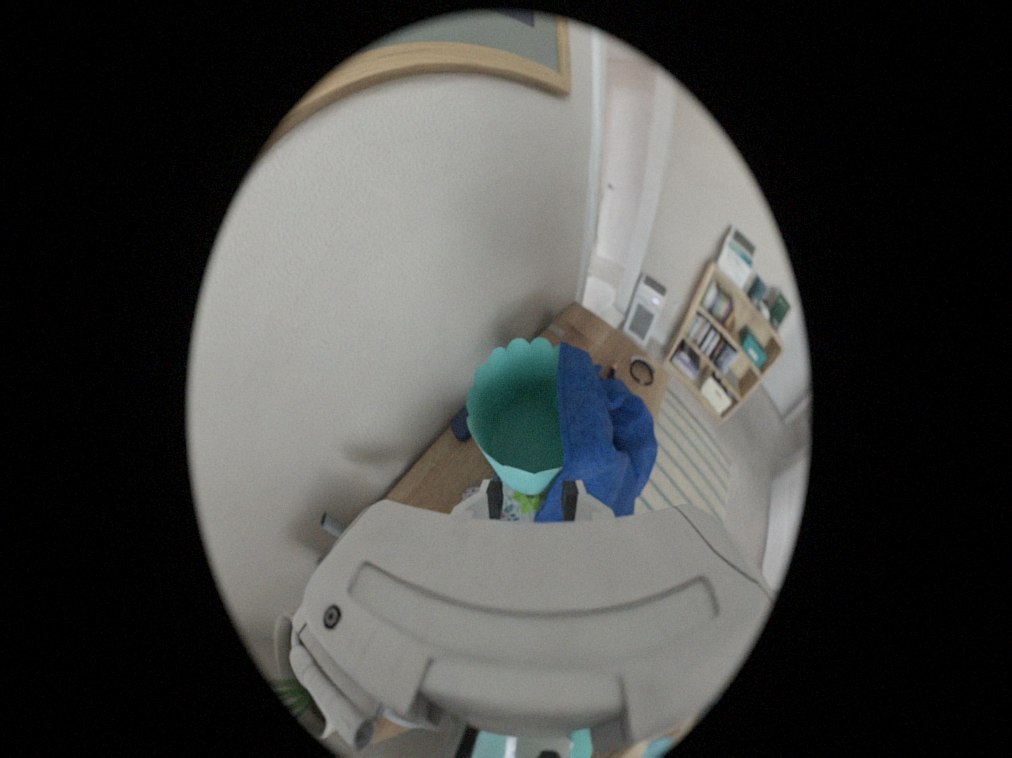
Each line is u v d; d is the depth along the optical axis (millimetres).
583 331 464
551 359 307
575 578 51
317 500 219
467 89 88
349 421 224
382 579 53
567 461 193
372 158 90
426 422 357
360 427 244
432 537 73
